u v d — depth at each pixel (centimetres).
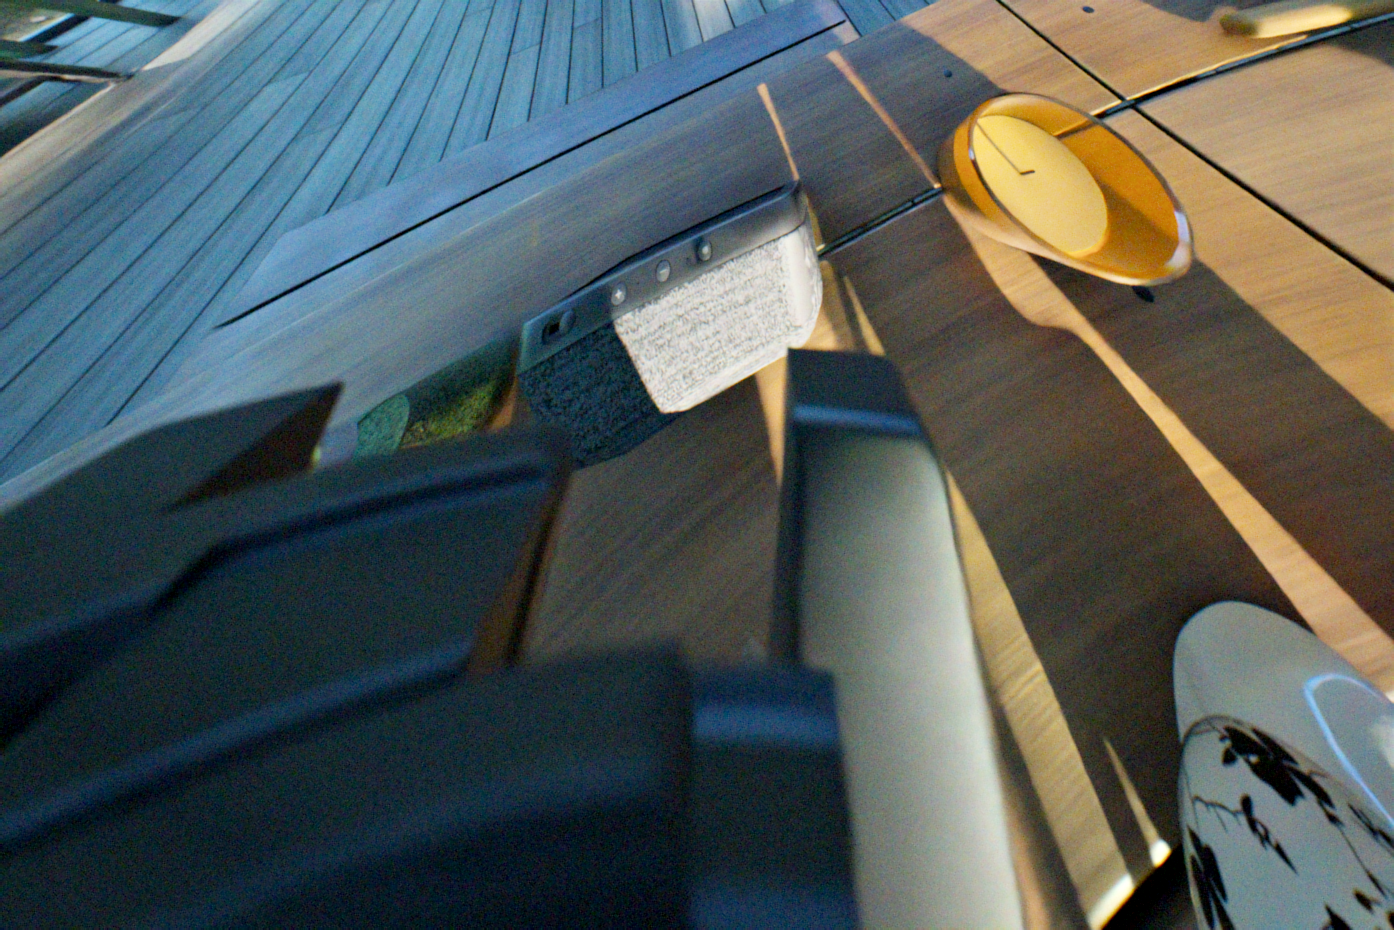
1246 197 19.9
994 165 18.1
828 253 21.1
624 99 63.3
